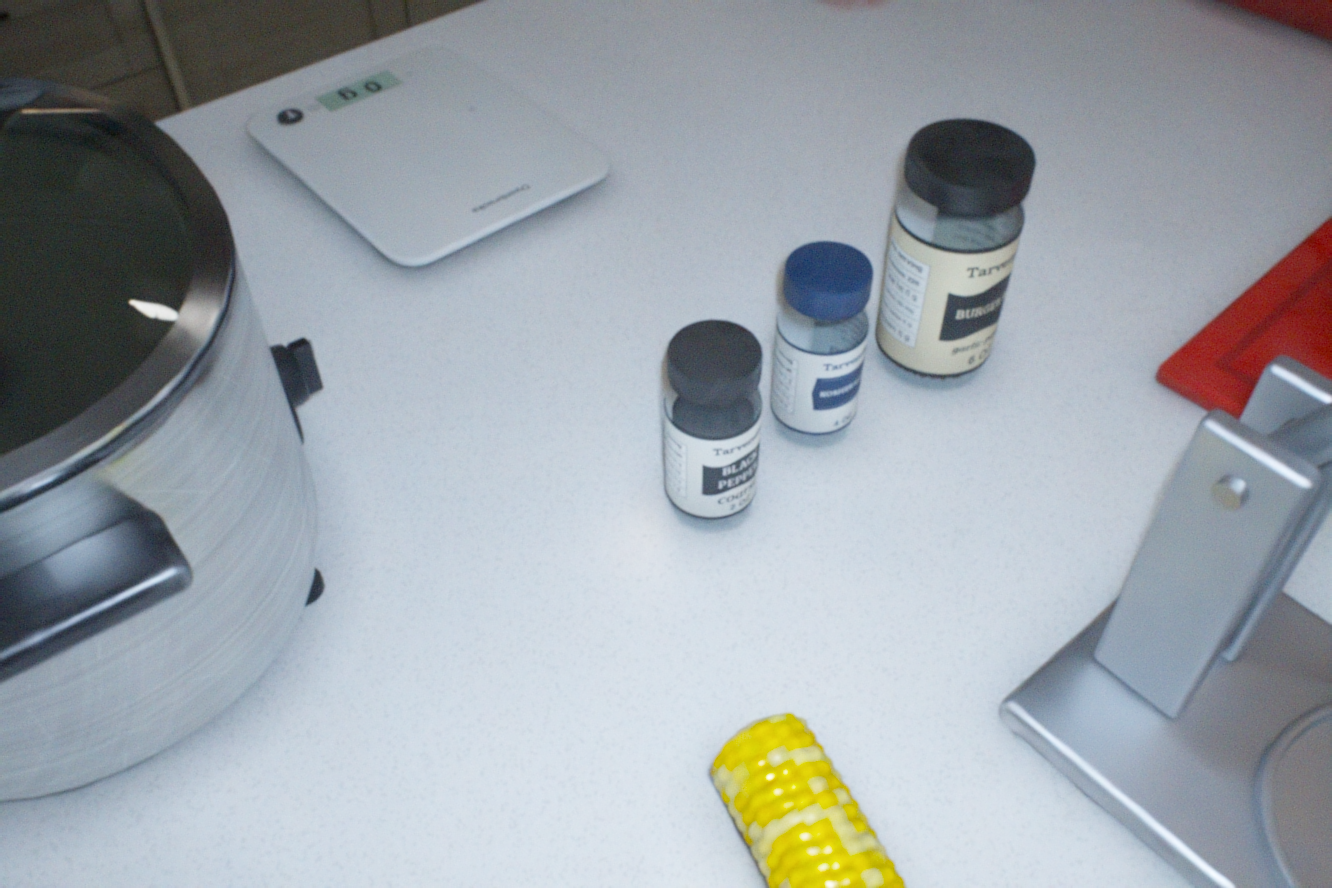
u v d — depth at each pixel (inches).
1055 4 39.02
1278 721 20.18
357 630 22.18
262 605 20.00
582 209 31.22
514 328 28.00
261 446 19.13
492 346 27.56
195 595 18.35
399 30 92.82
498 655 21.81
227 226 18.72
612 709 21.05
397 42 37.21
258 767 20.27
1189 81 35.72
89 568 15.77
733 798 18.65
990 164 23.21
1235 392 25.79
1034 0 39.21
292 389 23.40
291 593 20.88
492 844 19.34
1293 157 32.96
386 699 21.18
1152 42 37.32
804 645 21.98
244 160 32.74
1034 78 35.81
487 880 18.93
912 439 25.57
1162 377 26.48
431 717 20.93
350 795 19.92
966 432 25.71
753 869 19.07
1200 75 35.96
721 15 38.45
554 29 37.80
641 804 19.82
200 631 18.79
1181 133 33.77
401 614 22.43
